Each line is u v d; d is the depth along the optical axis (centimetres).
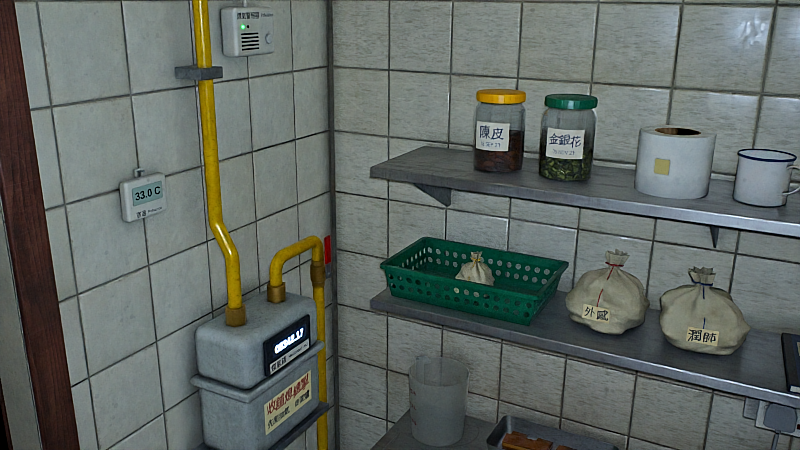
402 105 163.6
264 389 140.3
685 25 131.6
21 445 117.9
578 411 163.1
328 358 191.7
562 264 152.4
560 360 161.8
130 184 120.4
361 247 179.7
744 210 115.9
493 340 169.0
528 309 137.8
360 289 183.4
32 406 113.1
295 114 161.8
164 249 132.3
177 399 141.7
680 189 121.7
